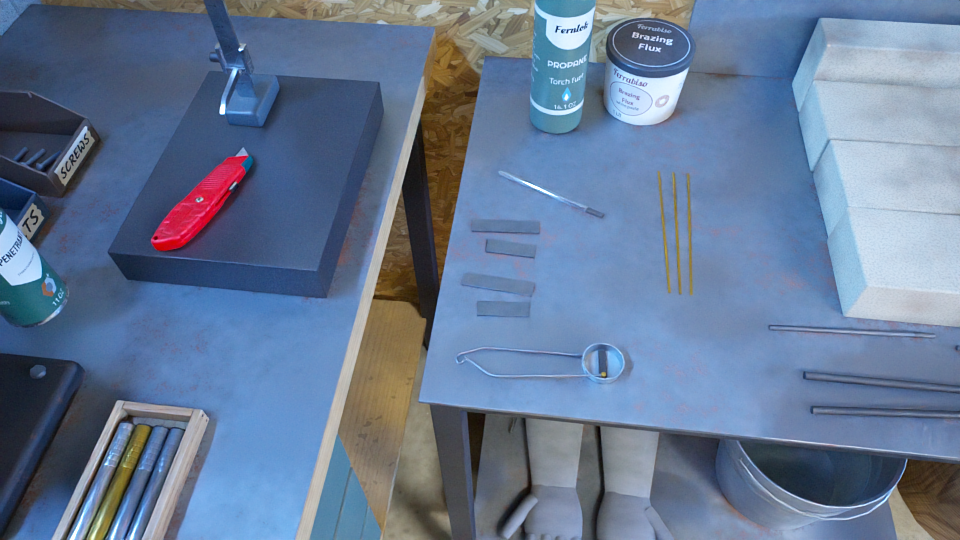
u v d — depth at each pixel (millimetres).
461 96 1173
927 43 913
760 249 857
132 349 718
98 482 612
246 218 755
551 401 740
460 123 1221
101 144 905
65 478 637
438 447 865
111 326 736
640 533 1288
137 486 610
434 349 781
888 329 786
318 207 763
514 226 883
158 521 592
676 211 895
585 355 764
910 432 712
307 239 736
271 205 766
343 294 755
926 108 911
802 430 716
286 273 721
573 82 913
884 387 743
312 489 639
